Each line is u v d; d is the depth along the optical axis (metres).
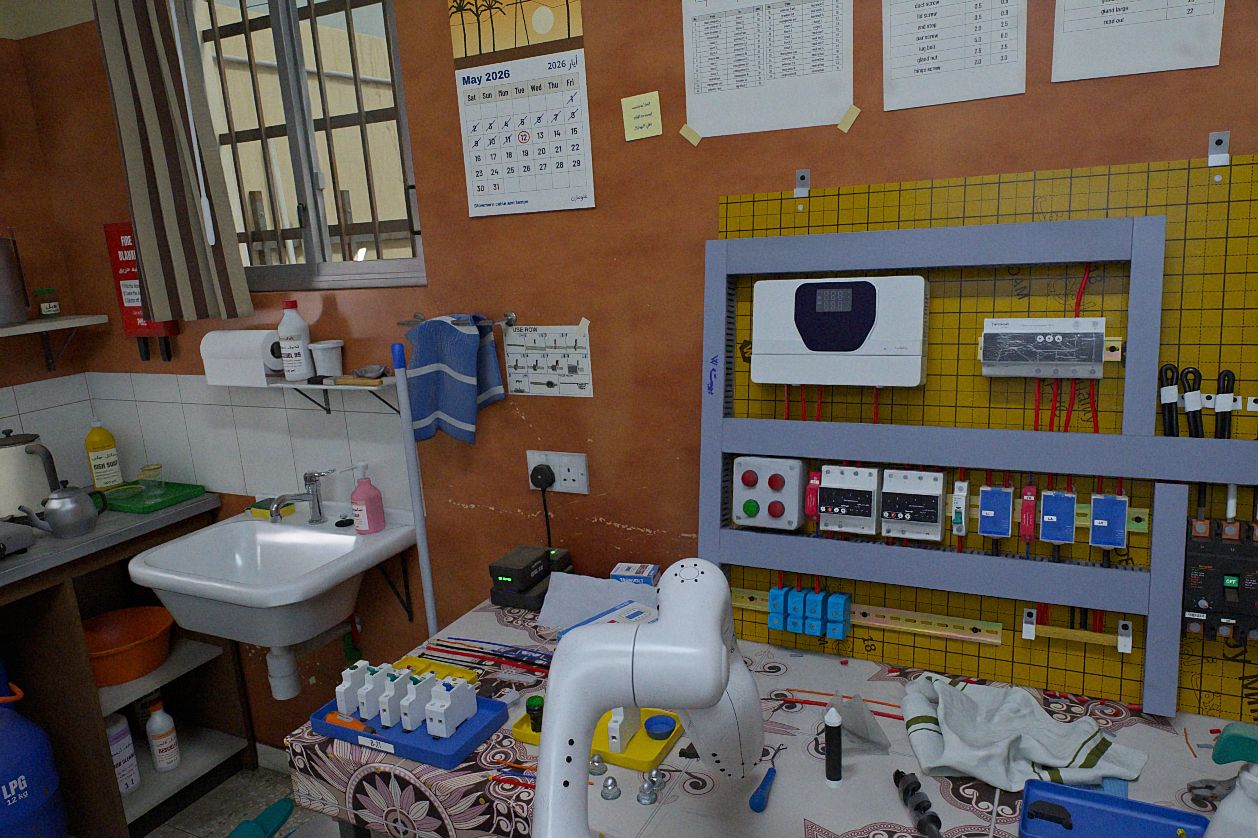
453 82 1.801
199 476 2.467
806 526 1.542
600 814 1.164
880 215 1.461
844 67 1.453
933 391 1.435
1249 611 1.195
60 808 2.213
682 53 1.572
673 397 1.740
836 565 1.459
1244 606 1.197
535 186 1.765
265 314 2.204
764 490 1.495
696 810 1.159
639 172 1.662
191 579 1.879
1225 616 1.215
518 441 1.938
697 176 1.612
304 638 1.911
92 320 2.392
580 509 1.905
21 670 2.307
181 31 1.976
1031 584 1.325
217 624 1.939
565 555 1.896
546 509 1.922
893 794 1.163
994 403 1.394
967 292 1.405
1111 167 1.306
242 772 2.626
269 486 2.342
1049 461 1.307
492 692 1.473
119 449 2.608
